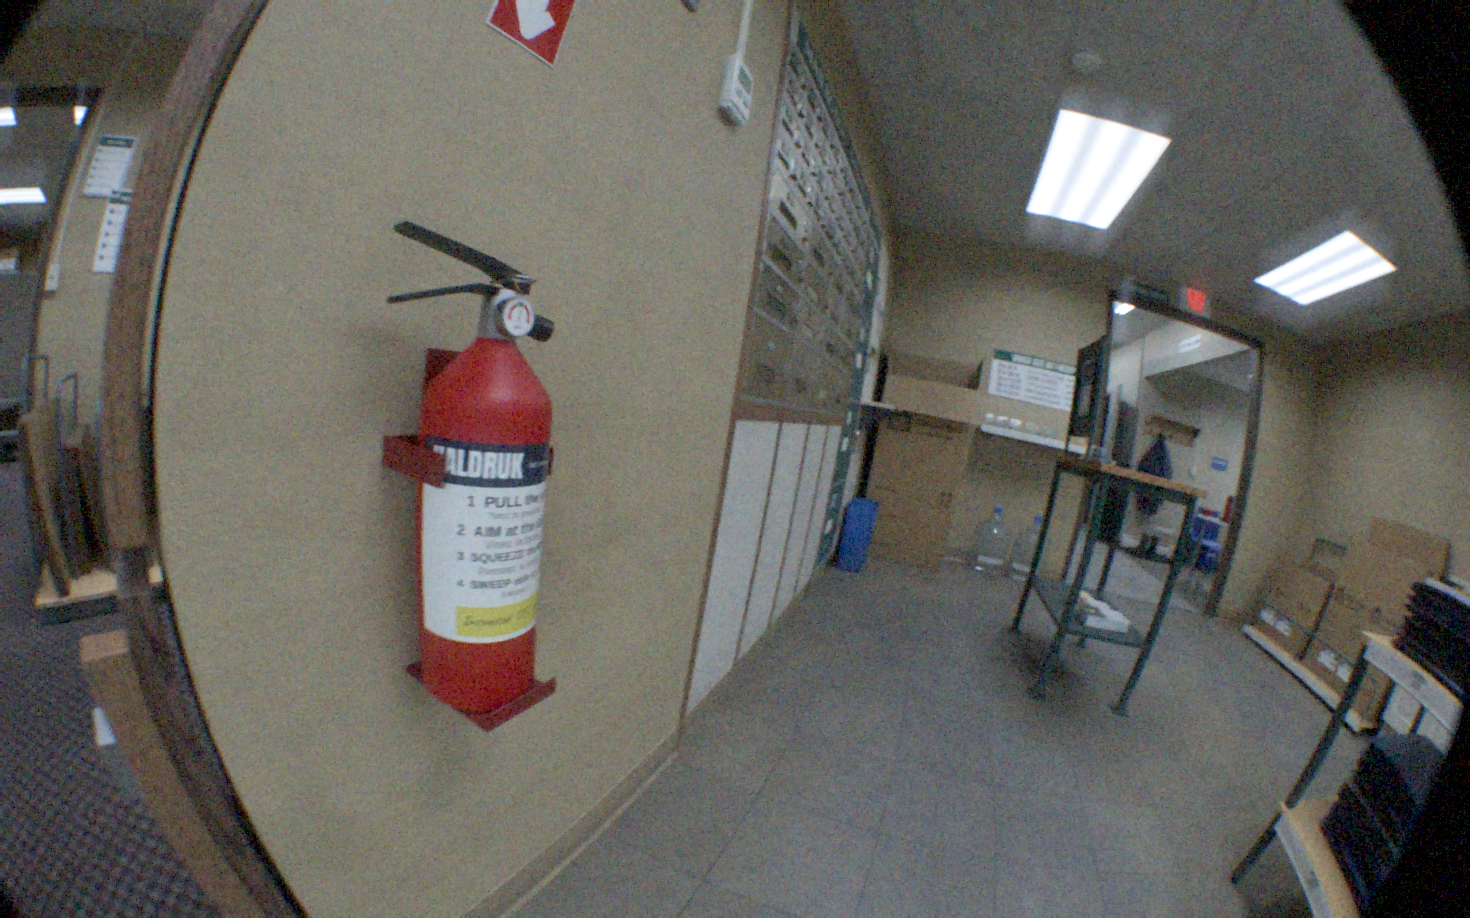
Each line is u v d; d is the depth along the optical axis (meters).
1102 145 1.402
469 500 0.335
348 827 0.340
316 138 0.229
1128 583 3.149
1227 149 0.869
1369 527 0.922
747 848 0.842
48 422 0.692
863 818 0.940
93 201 0.731
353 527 0.345
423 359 0.377
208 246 0.189
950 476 2.920
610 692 0.791
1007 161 1.915
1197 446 4.067
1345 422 1.260
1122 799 0.852
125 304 0.146
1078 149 1.529
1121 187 1.635
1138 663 1.283
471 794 0.511
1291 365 1.790
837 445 2.202
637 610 0.819
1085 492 2.855
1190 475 4.145
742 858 0.813
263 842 0.254
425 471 0.328
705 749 1.171
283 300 0.253
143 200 0.133
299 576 0.303
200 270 0.190
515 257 0.438
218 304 0.209
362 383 0.330
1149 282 2.437
